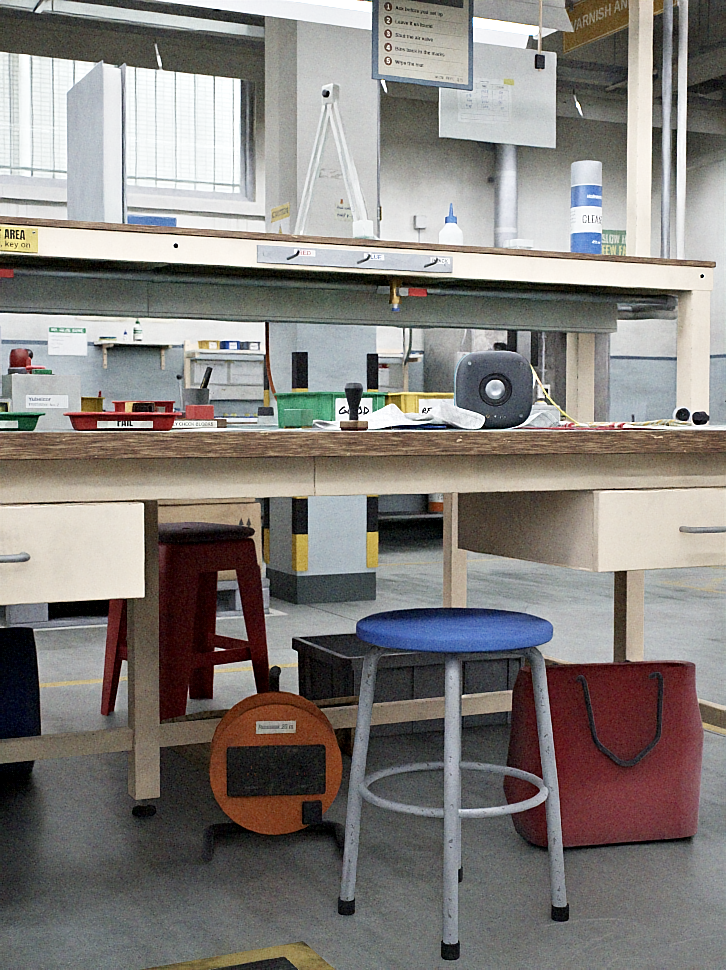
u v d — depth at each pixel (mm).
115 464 1775
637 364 9465
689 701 2513
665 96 3135
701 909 2167
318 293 2763
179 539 3389
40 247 2318
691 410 2919
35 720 2926
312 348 5684
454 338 8347
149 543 2641
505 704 3013
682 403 2941
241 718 2407
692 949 2003
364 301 2807
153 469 1797
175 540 3390
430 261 2631
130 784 2678
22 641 2924
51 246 2325
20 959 1961
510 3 3371
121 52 6817
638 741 2465
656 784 2473
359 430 1892
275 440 1805
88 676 4112
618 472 2114
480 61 3269
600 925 2098
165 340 8021
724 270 9120
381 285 2707
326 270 2544
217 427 2086
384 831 2573
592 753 2444
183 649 3389
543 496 2213
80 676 4112
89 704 3710
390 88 7437
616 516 2090
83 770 3015
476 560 7507
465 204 8833
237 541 3510
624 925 2098
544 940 2037
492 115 3289
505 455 2026
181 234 2421
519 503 2280
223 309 2678
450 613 2196
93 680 4047
